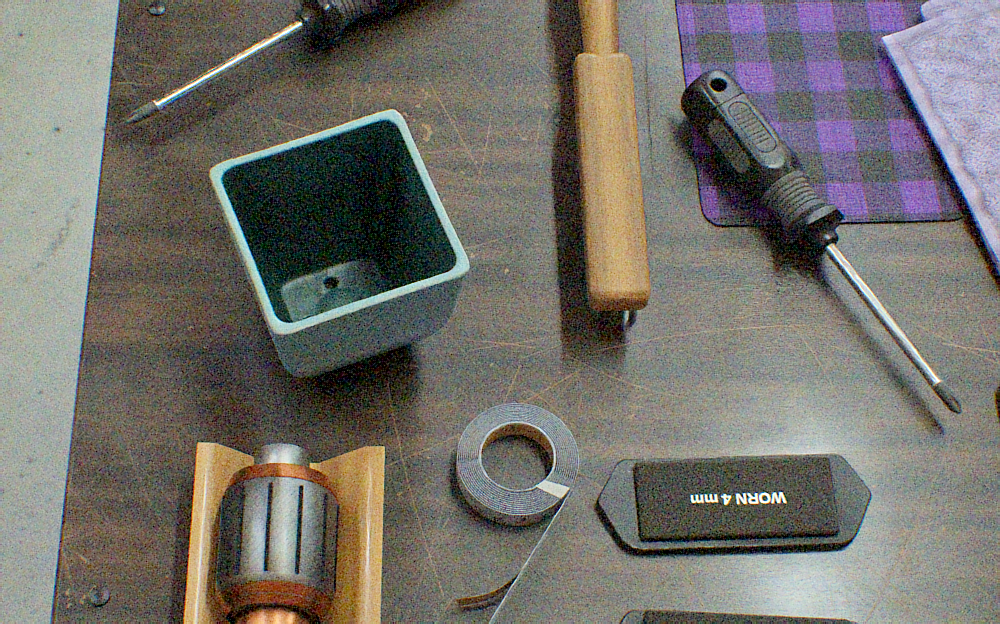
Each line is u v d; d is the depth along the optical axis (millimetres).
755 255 943
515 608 853
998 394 915
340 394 896
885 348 923
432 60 985
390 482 878
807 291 935
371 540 832
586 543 869
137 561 854
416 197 863
